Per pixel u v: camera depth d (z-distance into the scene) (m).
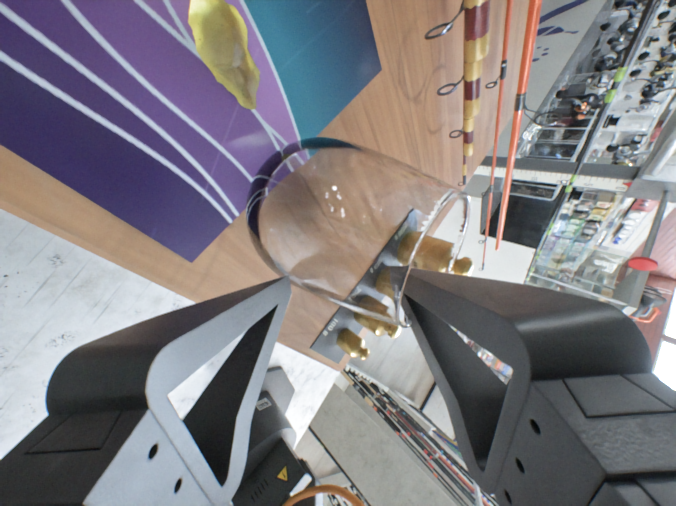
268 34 0.125
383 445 1.369
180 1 0.099
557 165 0.569
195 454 0.052
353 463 1.378
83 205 0.101
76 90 0.088
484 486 0.058
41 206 0.093
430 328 0.085
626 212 4.739
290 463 0.333
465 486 1.631
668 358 6.209
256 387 0.080
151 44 0.097
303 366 0.480
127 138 0.101
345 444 1.445
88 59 0.087
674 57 1.186
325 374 0.552
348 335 0.274
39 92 0.082
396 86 0.210
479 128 0.372
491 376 0.070
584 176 0.533
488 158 0.669
